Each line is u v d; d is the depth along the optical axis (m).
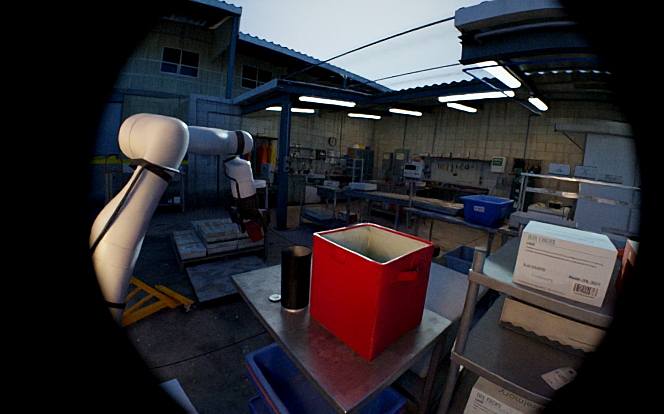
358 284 0.607
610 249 0.462
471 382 0.932
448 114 7.035
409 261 0.650
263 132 6.282
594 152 3.171
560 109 5.030
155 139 0.358
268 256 3.222
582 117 4.721
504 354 0.697
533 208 3.967
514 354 0.695
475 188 6.577
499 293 2.231
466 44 1.936
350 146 8.481
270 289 0.911
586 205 3.290
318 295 0.734
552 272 0.544
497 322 0.867
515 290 0.583
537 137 5.437
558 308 0.511
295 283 0.777
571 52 1.432
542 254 0.559
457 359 0.699
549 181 5.312
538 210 3.911
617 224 2.975
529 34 1.584
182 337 1.586
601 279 0.471
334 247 0.666
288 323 0.729
